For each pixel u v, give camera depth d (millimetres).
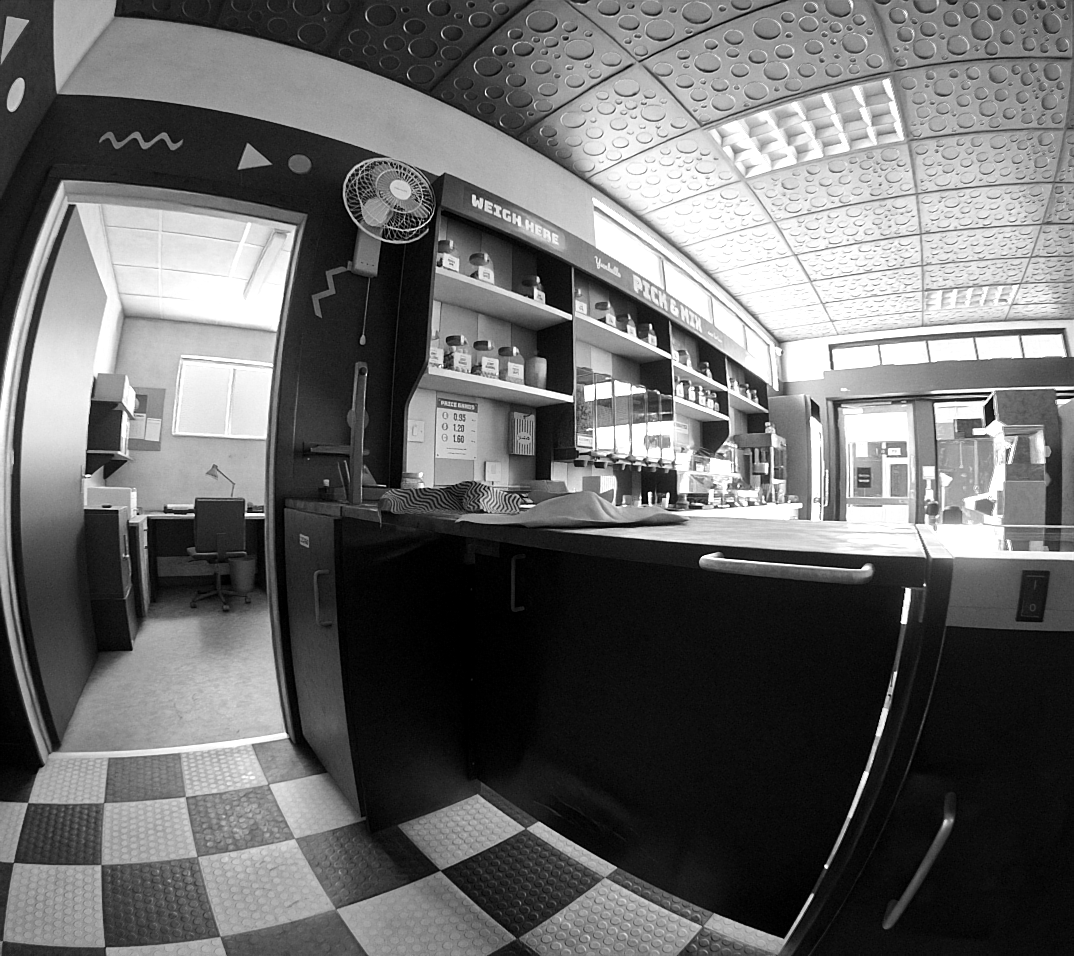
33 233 718
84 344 1456
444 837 1009
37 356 928
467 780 1213
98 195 913
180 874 611
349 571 1004
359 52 1375
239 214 1320
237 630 2601
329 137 1449
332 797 1130
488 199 1672
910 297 3188
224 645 2295
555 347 2129
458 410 1922
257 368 4135
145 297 2791
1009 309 2541
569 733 955
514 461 2132
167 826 764
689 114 1779
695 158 2159
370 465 1674
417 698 1113
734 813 627
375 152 1601
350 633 999
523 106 1868
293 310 1433
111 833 628
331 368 1559
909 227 2152
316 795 1124
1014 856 95
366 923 644
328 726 1106
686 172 2319
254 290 2972
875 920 170
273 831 902
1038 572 146
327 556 1023
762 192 2350
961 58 604
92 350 1609
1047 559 142
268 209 1344
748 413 4167
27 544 928
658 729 780
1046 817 87
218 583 3146
